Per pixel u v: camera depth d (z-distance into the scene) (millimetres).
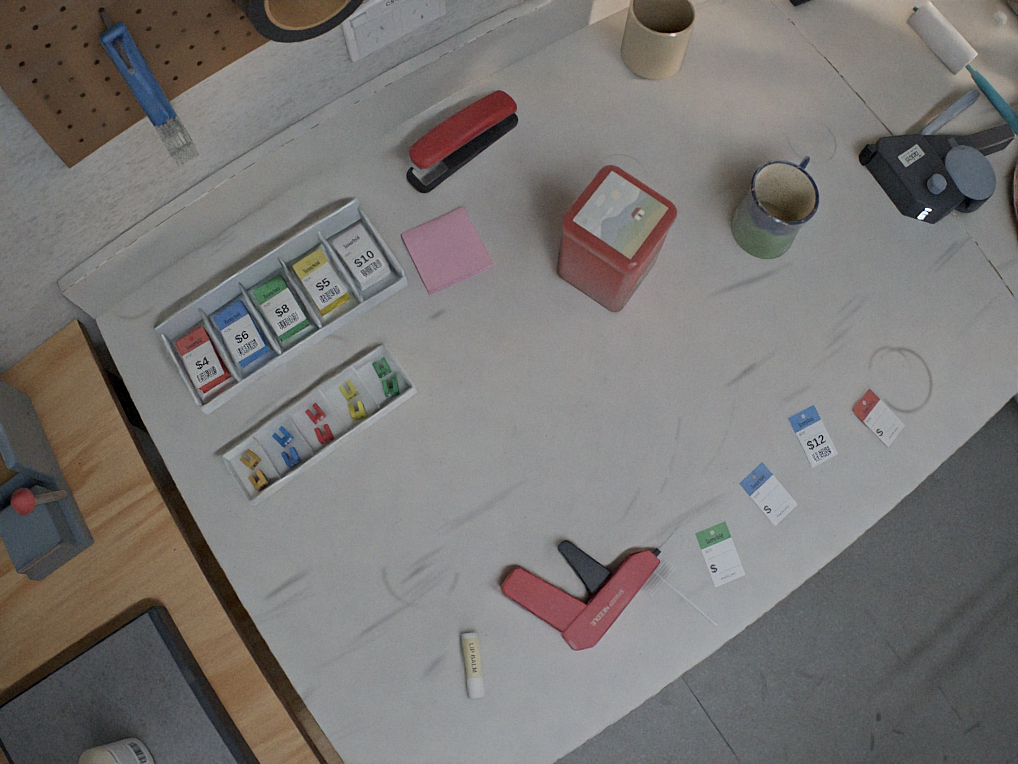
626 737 1660
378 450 892
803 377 917
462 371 914
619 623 851
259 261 892
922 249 959
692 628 849
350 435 882
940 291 946
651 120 994
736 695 1681
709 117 997
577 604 834
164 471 1516
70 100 618
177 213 863
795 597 1733
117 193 797
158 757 766
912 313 938
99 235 834
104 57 603
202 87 747
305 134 889
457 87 988
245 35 692
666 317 932
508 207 962
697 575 863
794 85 1013
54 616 839
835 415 906
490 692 832
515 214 960
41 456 838
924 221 965
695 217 962
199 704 783
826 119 1001
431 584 859
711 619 852
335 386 906
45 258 801
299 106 871
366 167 974
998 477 1798
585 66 1012
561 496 883
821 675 1690
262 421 898
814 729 1660
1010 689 1671
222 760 769
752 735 1659
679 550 869
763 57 1023
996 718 1655
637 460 892
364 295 928
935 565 1748
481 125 931
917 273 951
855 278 947
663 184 972
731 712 1672
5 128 615
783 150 988
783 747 1651
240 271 887
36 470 807
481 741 819
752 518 878
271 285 906
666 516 878
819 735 1657
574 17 992
